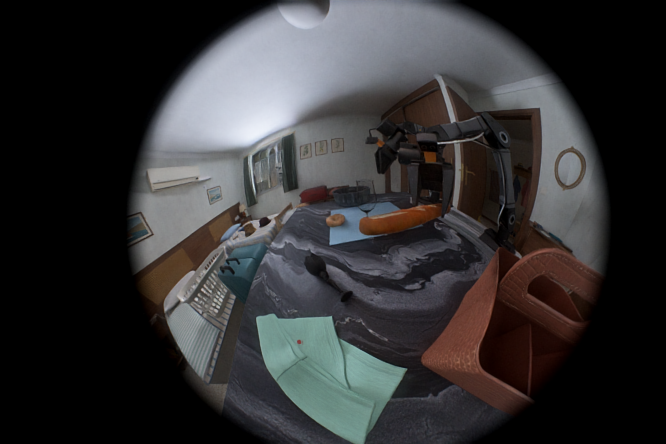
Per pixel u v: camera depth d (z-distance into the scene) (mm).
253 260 315
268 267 272
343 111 1491
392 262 307
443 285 211
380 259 321
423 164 207
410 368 58
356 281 258
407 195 926
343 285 247
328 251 361
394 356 90
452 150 834
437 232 415
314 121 1580
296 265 299
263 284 205
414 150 255
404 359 80
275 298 179
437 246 342
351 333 141
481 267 213
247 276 232
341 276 272
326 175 2346
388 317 170
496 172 1203
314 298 208
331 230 476
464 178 693
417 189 211
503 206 162
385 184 2812
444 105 508
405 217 151
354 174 2519
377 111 1613
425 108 792
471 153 602
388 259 318
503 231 186
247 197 1652
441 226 453
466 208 875
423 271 264
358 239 410
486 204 1911
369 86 670
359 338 131
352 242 400
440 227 447
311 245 391
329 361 73
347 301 208
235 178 1150
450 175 167
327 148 2053
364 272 282
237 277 195
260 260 357
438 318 142
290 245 391
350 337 132
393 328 147
